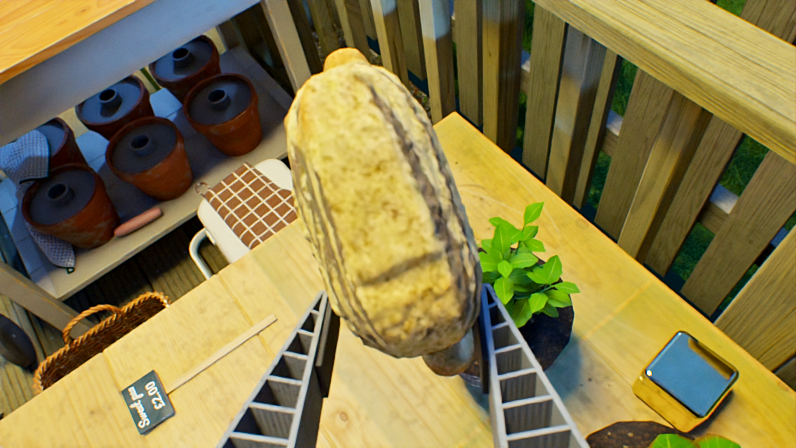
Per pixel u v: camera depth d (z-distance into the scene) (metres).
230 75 1.404
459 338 0.154
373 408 0.538
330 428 0.533
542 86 1.228
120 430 0.557
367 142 0.129
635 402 0.512
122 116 1.376
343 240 0.129
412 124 0.144
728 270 1.089
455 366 0.204
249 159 1.442
